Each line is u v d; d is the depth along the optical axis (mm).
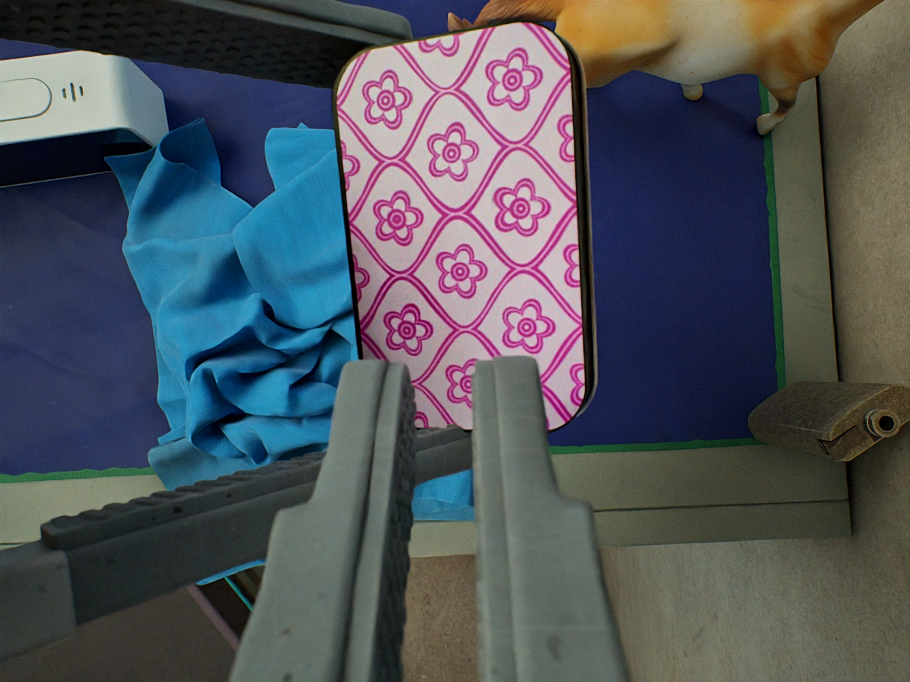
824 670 433
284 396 337
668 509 382
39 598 96
